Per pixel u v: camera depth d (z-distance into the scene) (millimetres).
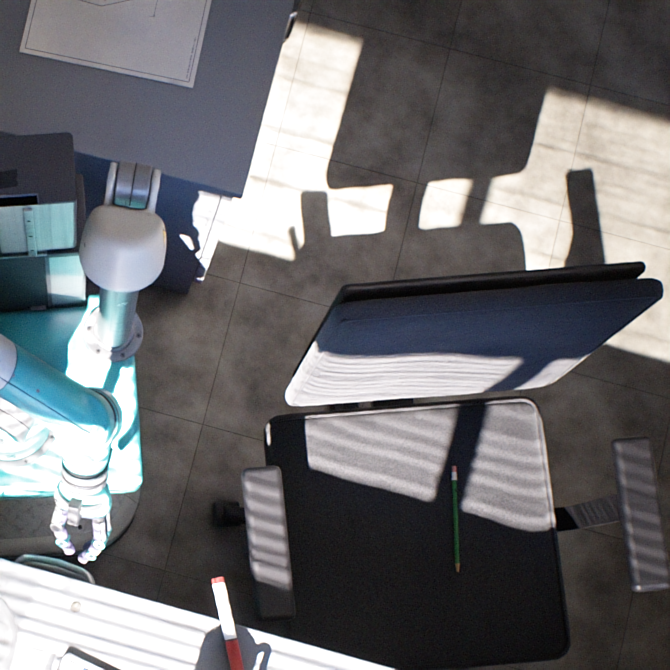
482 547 2071
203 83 1980
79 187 1675
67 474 1582
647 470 1883
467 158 2647
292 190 2640
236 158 1963
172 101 1977
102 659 1783
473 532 2075
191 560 2538
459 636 2057
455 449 2096
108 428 1510
